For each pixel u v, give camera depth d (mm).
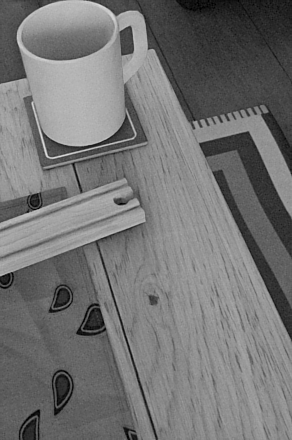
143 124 652
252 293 533
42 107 606
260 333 512
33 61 565
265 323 517
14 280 552
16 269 556
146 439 469
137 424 475
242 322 518
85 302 535
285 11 1424
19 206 598
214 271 547
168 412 479
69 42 635
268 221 1088
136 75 695
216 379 492
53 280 549
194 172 612
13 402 489
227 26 1406
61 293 542
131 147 632
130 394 489
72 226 565
